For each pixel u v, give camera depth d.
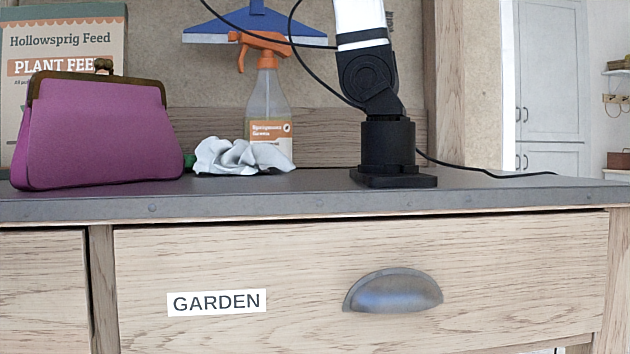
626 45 4.422
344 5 0.671
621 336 0.685
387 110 0.656
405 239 0.590
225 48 1.080
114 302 0.557
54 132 0.604
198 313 0.550
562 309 0.640
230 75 1.086
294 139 1.091
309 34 1.035
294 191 0.559
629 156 4.212
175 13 1.054
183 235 0.541
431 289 0.585
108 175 0.670
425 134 1.146
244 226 0.553
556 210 0.784
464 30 1.182
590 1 4.313
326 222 0.573
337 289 0.578
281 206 0.553
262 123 0.947
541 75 4.241
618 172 4.215
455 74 1.113
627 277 0.679
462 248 0.605
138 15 1.039
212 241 0.548
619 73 4.227
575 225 0.635
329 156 1.108
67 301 0.522
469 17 1.182
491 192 0.600
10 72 0.820
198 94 1.076
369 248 0.582
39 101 0.595
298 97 1.118
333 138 1.107
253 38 0.944
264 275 0.561
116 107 0.688
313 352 0.578
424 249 0.595
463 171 0.955
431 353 0.607
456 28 1.106
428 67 1.136
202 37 0.988
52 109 0.605
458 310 0.610
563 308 0.641
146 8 1.041
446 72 1.109
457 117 1.121
